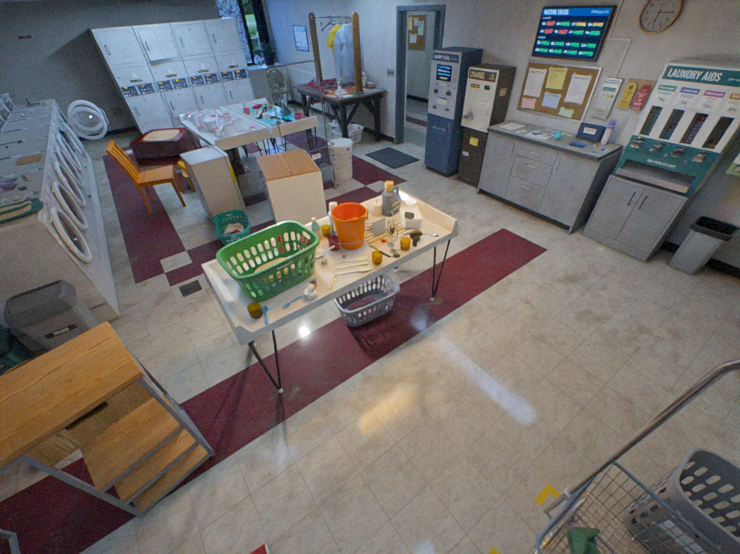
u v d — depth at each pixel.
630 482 1.927
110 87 7.348
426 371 2.553
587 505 1.852
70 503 1.980
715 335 2.681
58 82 6.847
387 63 5.716
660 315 2.867
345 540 1.783
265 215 4.532
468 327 2.865
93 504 1.970
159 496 1.939
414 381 2.492
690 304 2.946
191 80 7.246
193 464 2.055
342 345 2.781
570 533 1.389
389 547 1.752
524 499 1.887
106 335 1.677
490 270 3.429
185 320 3.088
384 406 2.352
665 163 2.995
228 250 2.063
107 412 1.460
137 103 6.909
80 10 6.512
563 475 1.970
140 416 1.876
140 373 1.503
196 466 2.066
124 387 1.473
